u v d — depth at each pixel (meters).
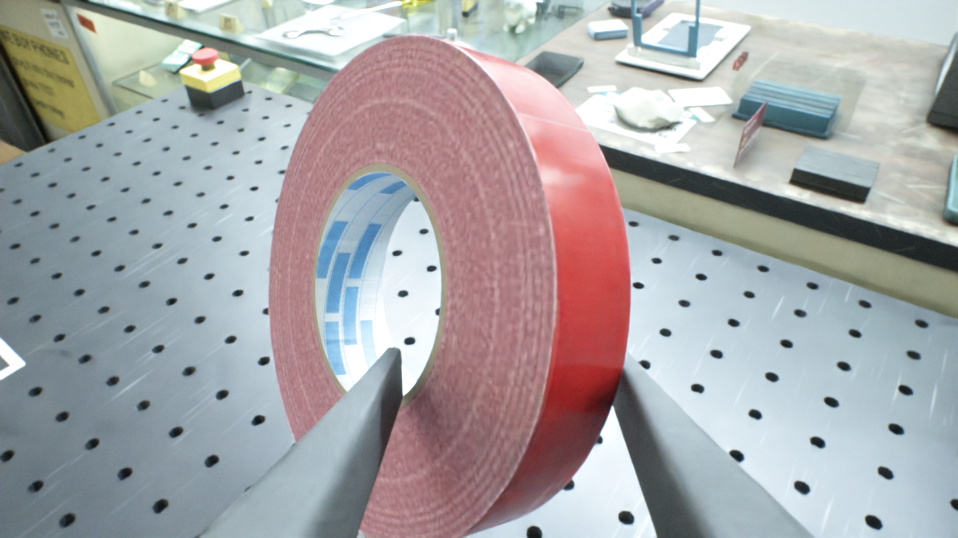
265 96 1.089
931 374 0.576
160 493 0.513
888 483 0.495
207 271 0.729
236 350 0.632
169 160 0.931
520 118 0.138
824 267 0.730
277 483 0.099
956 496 0.485
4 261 0.758
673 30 1.072
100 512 0.501
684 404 0.561
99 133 1.007
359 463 0.115
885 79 0.926
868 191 0.682
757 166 0.755
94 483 0.522
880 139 0.793
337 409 0.125
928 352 0.596
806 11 1.277
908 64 0.963
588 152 0.148
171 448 0.546
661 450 0.110
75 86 1.676
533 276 0.132
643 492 0.123
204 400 0.585
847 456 0.515
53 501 0.510
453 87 0.154
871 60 0.979
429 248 0.747
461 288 0.150
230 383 0.599
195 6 1.275
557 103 0.154
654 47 0.968
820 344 0.609
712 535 0.086
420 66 0.165
